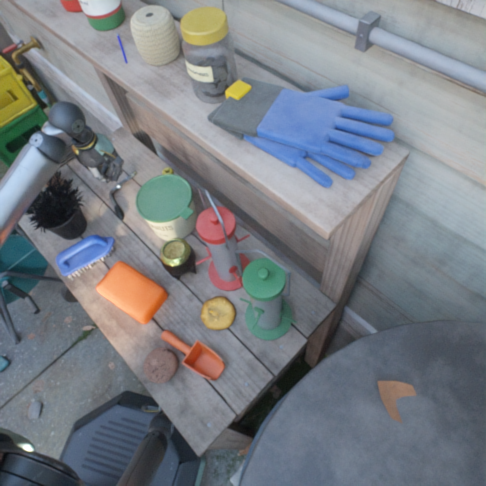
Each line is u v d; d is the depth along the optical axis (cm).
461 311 72.8
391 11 44.0
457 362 41.5
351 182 48.5
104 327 92.8
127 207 111.0
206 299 93.9
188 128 56.5
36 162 78.3
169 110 58.9
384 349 43.1
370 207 54.8
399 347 43.1
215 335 89.1
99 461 130.3
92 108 183.0
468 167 50.0
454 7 36.8
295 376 162.3
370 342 43.8
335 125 50.0
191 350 83.5
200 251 101.1
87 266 102.2
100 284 93.3
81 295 97.9
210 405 81.5
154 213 94.2
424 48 40.8
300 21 55.6
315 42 55.9
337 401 40.7
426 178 57.3
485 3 34.6
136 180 116.0
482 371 40.7
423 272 74.0
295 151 49.9
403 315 92.2
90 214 111.1
